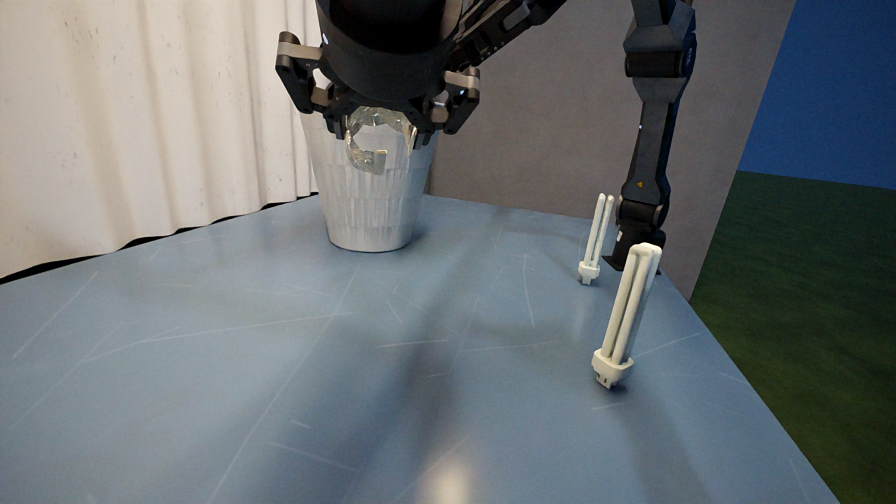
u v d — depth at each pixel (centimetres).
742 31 189.2
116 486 24.1
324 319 45.7
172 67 62.8
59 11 47.1
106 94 55.7
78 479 24.2
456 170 251.2
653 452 31.1
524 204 246.9
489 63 224.6
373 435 30.0
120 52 55.5
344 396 33.8
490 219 100.6
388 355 40.2
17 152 47.2
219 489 24.6
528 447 30.4
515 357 42.1
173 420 29.4
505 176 244.1
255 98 82.9
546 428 32.5
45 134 48.8
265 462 26.8
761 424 35.5
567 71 215.4
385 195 63.1
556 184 237.5
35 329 38.2
